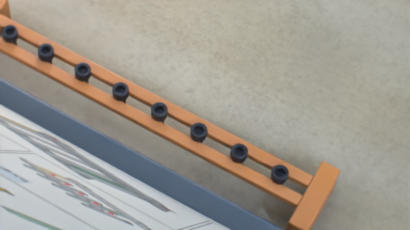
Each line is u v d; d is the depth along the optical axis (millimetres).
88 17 647
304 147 610
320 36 650
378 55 645
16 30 603
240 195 592
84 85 594
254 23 652
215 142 608
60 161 505
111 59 632
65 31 641
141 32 643
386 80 636
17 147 481
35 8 648
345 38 650
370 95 630
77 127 585
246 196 592
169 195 572
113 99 591
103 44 637
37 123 590
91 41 638
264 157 578
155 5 654
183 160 601
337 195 595
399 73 639
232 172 574
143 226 445
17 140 501
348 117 622
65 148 556
